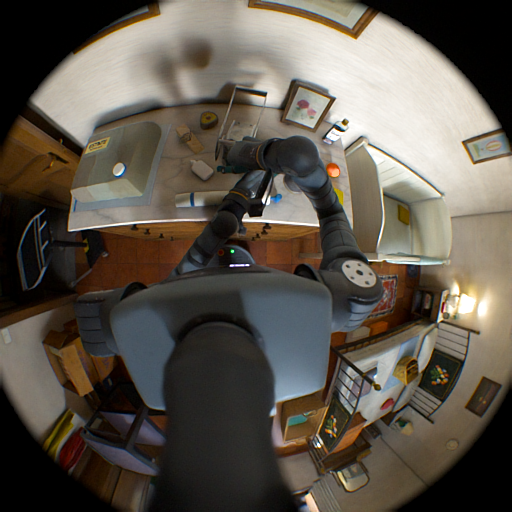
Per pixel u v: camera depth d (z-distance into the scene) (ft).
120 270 4.285
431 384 3.785
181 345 0.302
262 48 0.705
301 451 6.068
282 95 1.454
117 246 4.226
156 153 1.522
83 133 1.186
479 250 2.569
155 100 1.265
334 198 1.061
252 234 3.616
